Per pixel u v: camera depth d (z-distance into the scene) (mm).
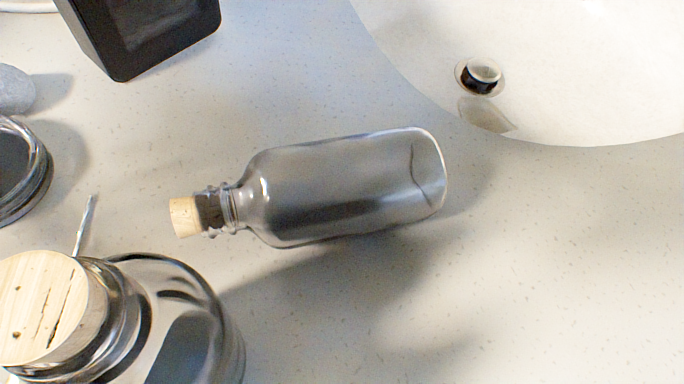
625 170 205
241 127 190
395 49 463
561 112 451
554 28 510
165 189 171
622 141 432
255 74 206
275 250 164
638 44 474
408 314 159
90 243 157
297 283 159
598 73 481
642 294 174
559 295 170
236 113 193
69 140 176
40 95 185
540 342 159
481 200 187
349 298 159
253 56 211
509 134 427
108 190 168
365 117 201
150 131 183
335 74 212
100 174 171
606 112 455
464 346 155
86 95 188
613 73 481
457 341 156
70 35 203
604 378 156
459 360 153
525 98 456
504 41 495
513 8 513
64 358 56
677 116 432
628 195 198
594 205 193
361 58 220
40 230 157
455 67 465
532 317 164
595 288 173
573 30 508
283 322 152
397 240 173
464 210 183
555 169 200
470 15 500
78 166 171
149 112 188
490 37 495
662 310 172
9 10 203
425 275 167
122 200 167
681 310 173
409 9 469
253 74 206
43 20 206
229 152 183
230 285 156
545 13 516
